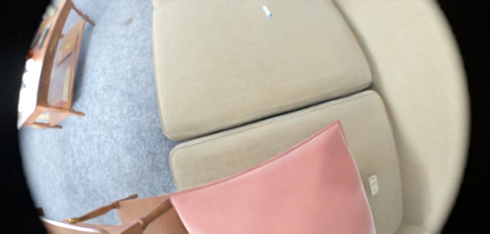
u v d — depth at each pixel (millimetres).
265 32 361
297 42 353
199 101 334
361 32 371
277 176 221
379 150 307
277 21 366
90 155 746
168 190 714
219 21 366
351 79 341
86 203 698
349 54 347
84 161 741
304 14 366
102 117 780
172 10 380
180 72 346
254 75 341
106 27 893
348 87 345
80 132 770
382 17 285
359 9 342
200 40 357
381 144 310
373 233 195
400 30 252
